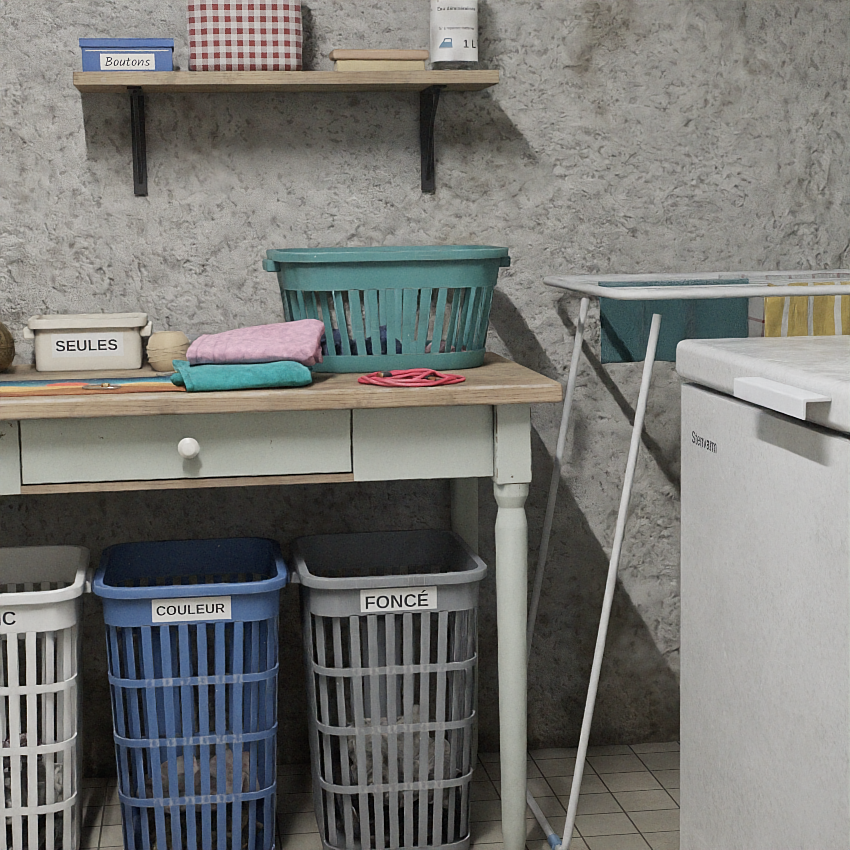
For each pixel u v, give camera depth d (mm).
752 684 2210
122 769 2665
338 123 3066
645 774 3127
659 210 3168
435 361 2788
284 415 2573
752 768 2222
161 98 3015
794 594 2043
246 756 2888
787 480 2053
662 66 3139
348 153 3075
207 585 2583
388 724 2670
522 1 3087
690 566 2467
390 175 3089
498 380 2627
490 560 3213
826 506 1930
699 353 2379
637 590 3257
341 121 3066
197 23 2866
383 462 2608
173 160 3032
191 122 3025
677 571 3261
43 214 3015
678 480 3243
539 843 2798
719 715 2355
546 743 3280
